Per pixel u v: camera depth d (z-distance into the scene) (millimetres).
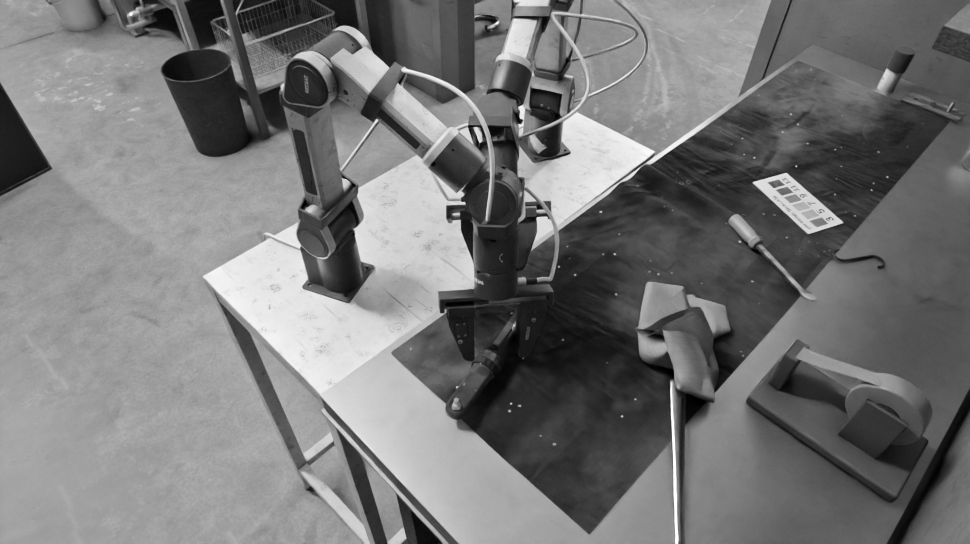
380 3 2875
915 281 991
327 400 815
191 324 1999
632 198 1105
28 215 2332
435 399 820
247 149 2647
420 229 1138
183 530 1553
